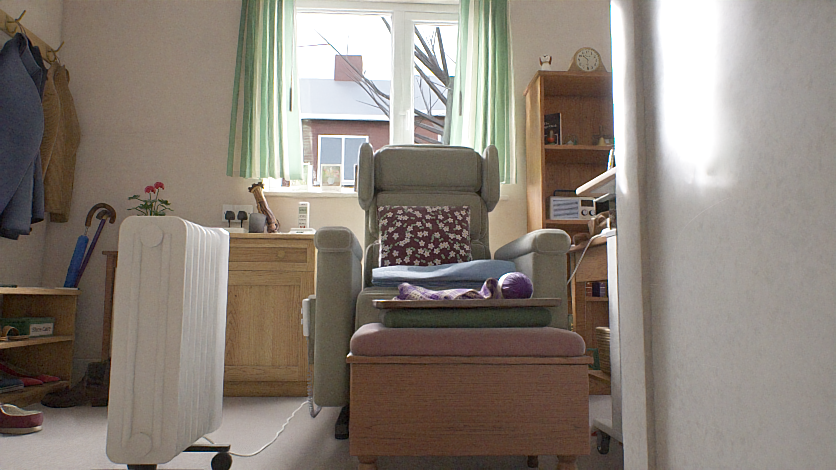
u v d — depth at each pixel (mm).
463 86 2960
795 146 294
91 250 2765
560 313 1778
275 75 2947
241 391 2505
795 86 294
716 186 365
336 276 1757
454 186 2474
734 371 344
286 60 2977
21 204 2418
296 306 2530
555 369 1190
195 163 2956
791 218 296
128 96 2976
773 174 310
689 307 397
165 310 1202
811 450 280
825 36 274
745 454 332
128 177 2933
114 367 1190
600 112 3048
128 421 1175
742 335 336
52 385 2400
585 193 1661
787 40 300
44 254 2874
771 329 310
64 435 1778
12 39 2473
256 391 2508
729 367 349
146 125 2965
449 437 1166
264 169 2895
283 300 2531
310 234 2547
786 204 300
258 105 2884
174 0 3041
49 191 2720
